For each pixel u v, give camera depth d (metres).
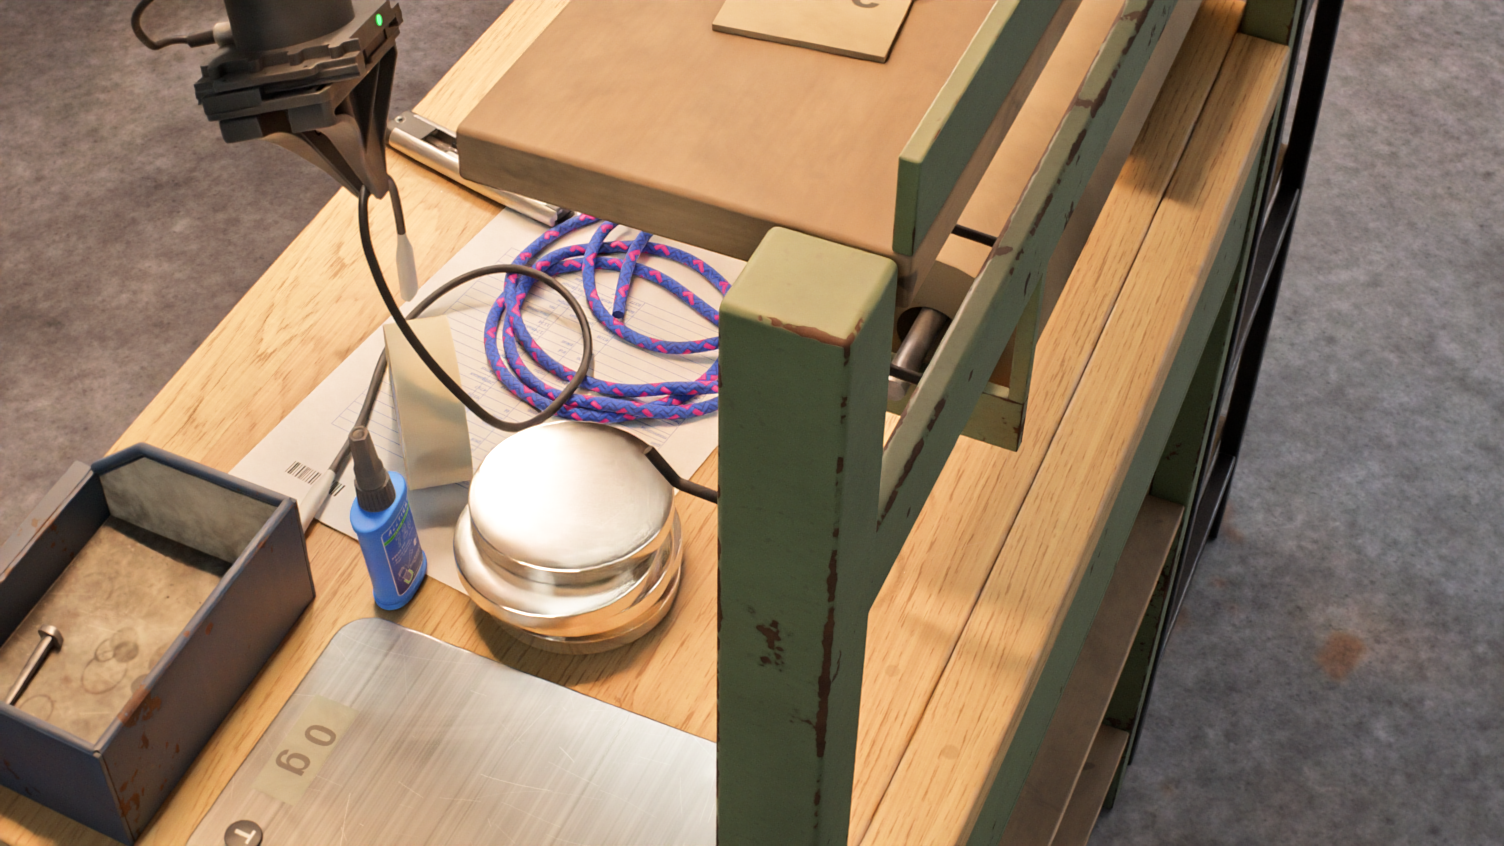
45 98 2.845
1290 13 1.382
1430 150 2.800
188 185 2.705
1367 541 2.286
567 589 0.992
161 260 2.597
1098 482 1.103
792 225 0.530
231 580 0.954
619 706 0.995
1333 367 2.486
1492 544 2.284
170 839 0.934
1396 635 2.190
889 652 1.021
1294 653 2.173
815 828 0.640
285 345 1.170
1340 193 2.726
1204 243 1.244
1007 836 1.489
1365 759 2.074
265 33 0.920
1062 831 1.860
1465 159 2.789
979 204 0.947
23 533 1.014
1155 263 1.230
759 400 0.523
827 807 0.643
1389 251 2.644
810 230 0.529
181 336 2.498
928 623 1.034
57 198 2.686
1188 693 2.135
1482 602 2.223
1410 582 2.244
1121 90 0.842
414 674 0.984
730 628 0.589
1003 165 0.968
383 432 1.120
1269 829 2.014
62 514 1.027
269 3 0.913
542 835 0.921
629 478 1.030
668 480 0.679
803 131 0.557
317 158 0.982
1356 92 2.892
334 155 0.994
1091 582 1.207
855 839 0.944
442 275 1.211
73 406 2.410
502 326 1.180
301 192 2.694
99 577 1.040
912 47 0.585
